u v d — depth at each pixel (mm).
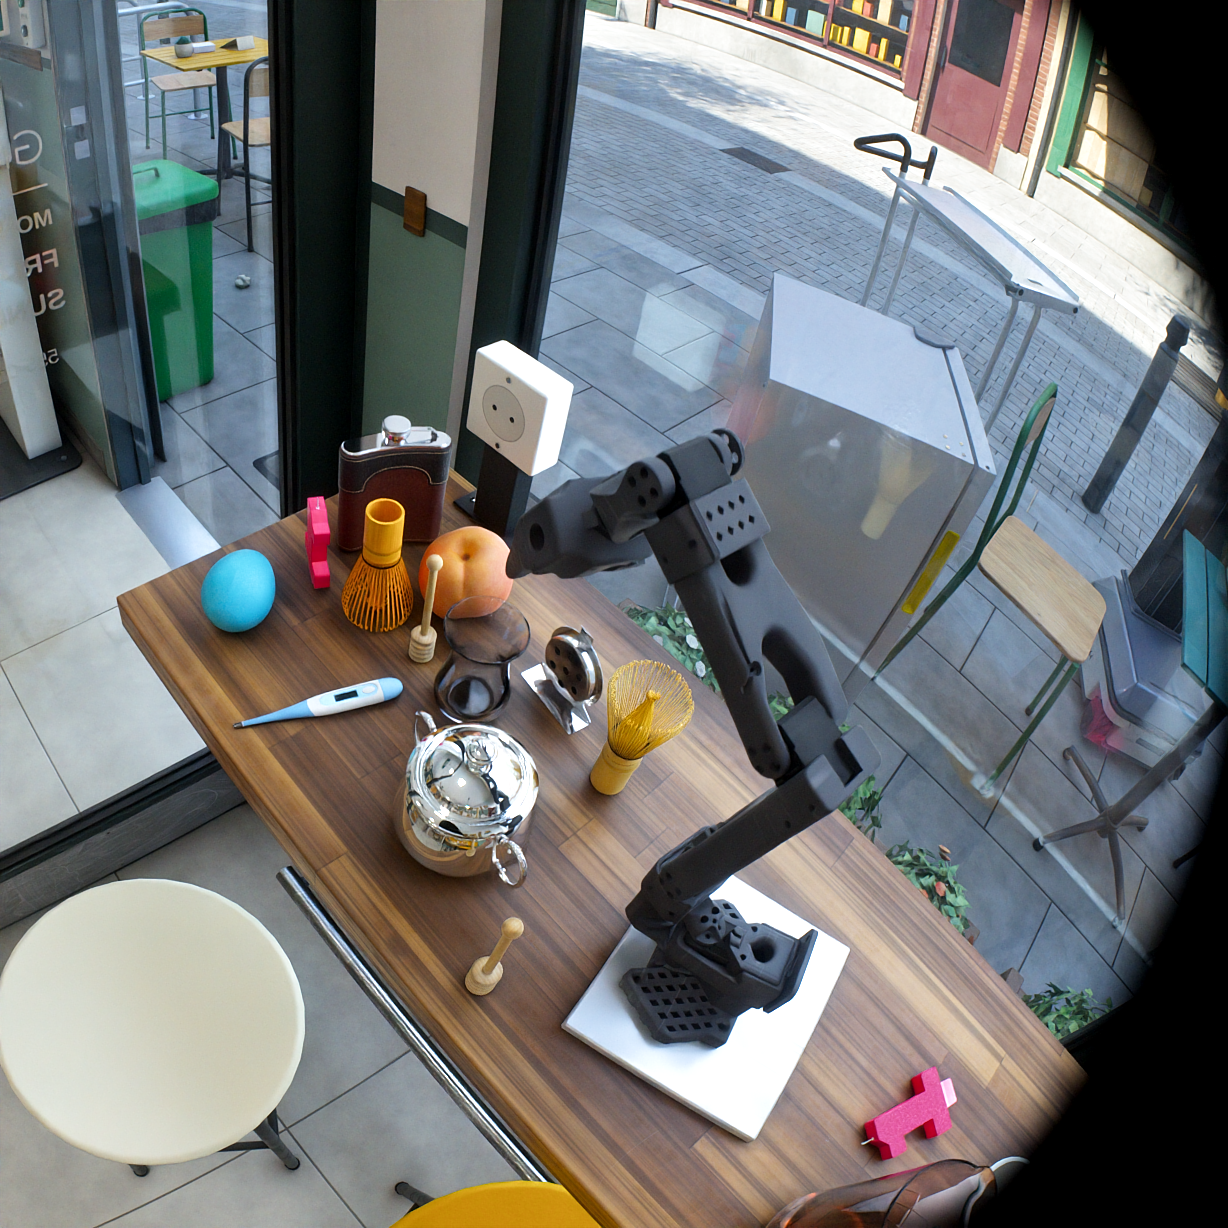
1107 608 1608
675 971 458
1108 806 1294
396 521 638
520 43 621
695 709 639
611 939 506
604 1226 381
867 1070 403
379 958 518
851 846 534
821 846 538
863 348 1268
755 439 1252
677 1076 420
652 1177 381
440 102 713
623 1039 444
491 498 769
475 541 671
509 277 777
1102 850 1304
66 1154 1113
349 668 679
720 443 358
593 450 2408
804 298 1392
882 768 1590
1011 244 1755
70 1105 660
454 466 991
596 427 2490
